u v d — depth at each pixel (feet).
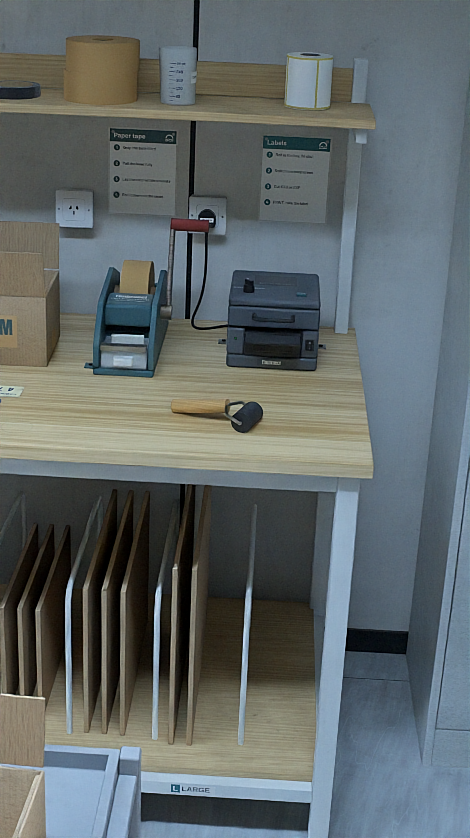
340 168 9.230
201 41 8.933
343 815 8.823
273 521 10.355
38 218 9.481
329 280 9.557
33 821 4.219
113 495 9.567
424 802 8.982
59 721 8.836
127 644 8.567
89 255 9.572
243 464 7.378
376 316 9.647
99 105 8.294
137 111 8.221
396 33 8.847
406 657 10.679
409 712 9.978
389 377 9.830
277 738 8.758
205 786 8.373
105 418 7.819
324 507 10.014
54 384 8.312
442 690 9.105
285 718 8.975
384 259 9.474
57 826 4.609
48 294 8.523
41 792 4.317
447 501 8.840
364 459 7.407
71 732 8.710
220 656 9.672
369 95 9.020
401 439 10.023
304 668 9.565
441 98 9.003
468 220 8.568
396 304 9.603
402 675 10.451
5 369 8.531
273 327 8.615
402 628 10.682
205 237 9.315
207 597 10.047
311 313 8.558
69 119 9.188
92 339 9.157
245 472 7.484
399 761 9.403
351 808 8.895
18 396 8.083
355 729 9.748
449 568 8.723
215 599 10.445
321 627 10.223
